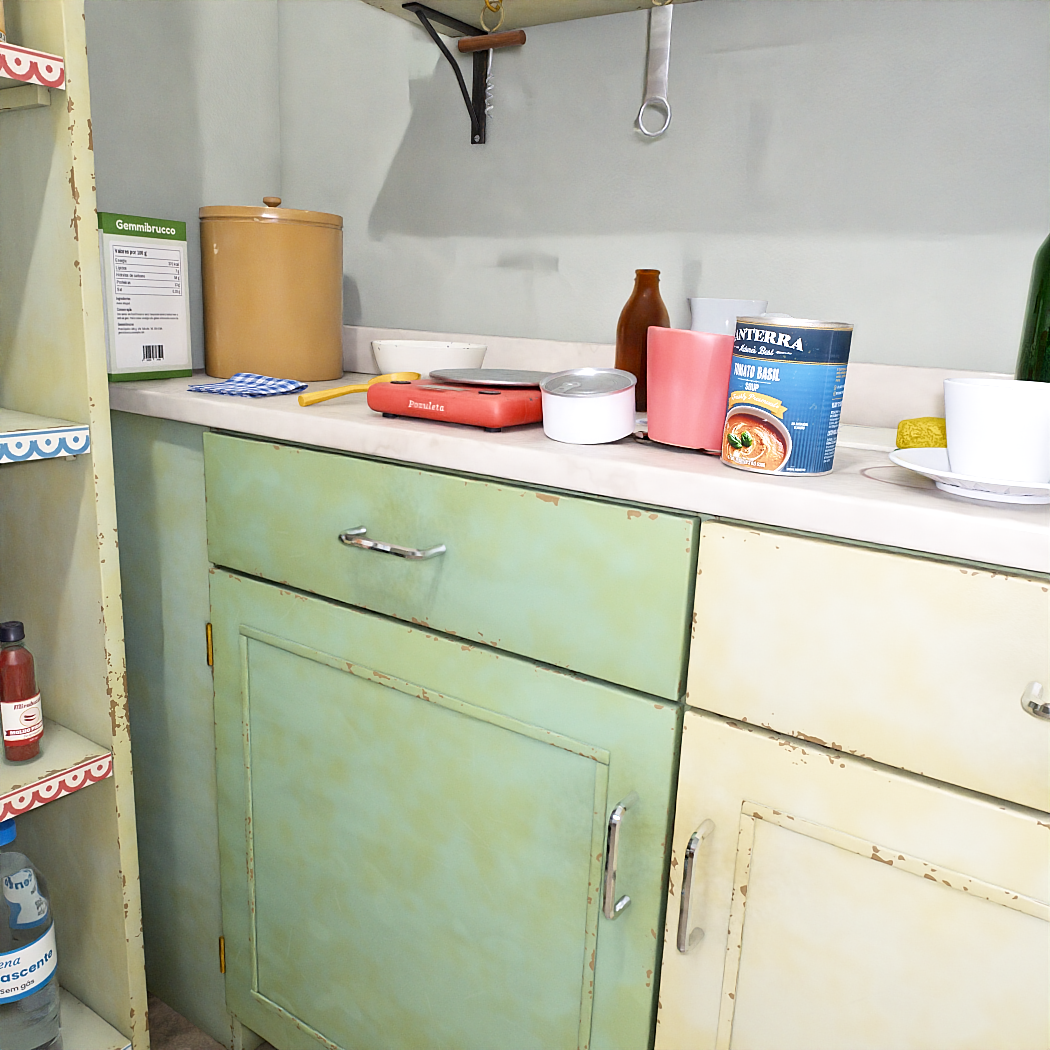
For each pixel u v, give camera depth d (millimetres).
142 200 1289
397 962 987
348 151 1386
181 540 1110
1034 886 608
